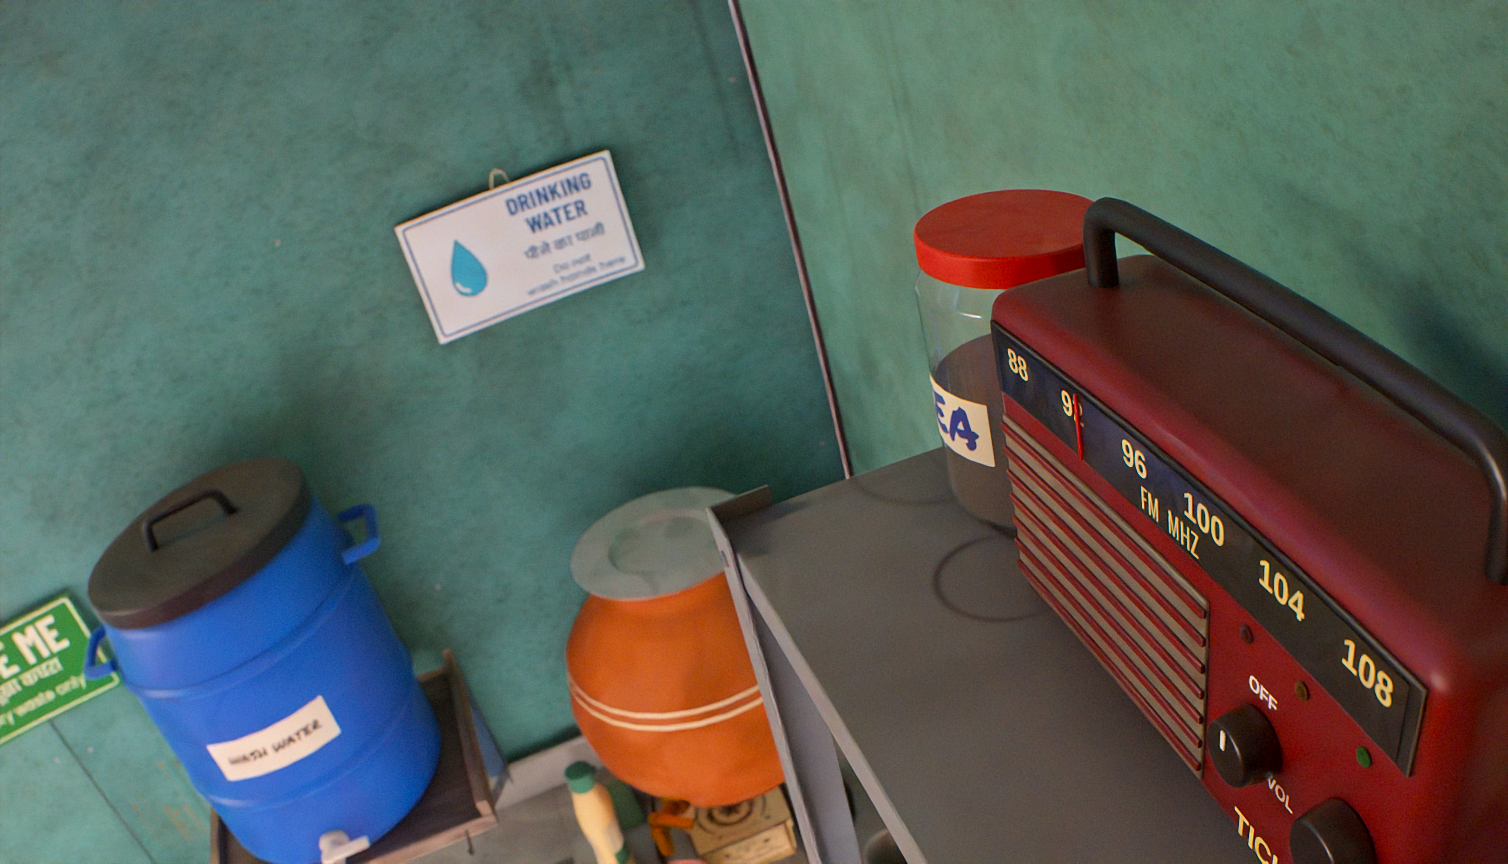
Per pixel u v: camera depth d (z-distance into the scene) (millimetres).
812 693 523
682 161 1250
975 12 687
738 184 1285
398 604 1525
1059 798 431
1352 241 468
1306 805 336
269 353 1260
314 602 1169
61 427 1228
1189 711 388
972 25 701
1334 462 303
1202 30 485
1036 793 436
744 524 594
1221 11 462
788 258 1364
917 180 928
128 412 1247
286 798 1251
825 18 927
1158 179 599
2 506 1261
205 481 1242
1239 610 334
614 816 1508
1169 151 574
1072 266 444
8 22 905
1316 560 286
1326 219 478
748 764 1318
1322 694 305
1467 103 349
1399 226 430
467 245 1233
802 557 564
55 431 1228
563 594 1587
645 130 1214
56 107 990
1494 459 240
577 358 1379
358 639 1233
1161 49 526
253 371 1268
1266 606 314
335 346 1281
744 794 1379
